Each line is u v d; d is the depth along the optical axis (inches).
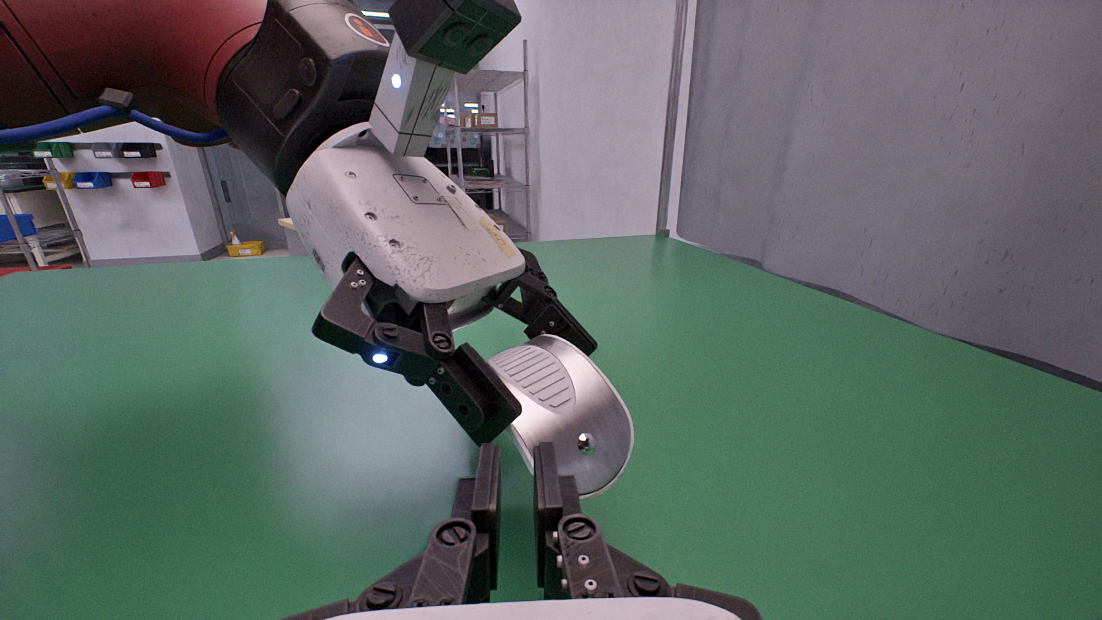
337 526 10.73
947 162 21.11
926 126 21.99
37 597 9.12
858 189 25.81
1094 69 16.26
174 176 158.26
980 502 11.50
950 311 21.04
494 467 5.86
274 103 8.77
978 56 19.74
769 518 10.98
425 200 9.29
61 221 159.64
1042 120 17.52
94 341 20.64
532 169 114.60
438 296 8.00
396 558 9.91
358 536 10.46
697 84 39.15
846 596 9.11
